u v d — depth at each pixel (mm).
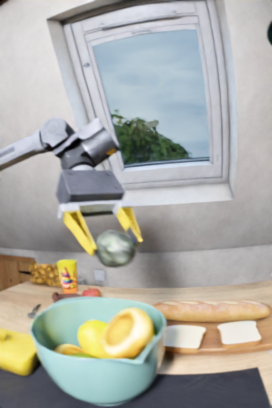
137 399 240
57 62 754
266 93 738
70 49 834
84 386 188
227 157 1155
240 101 792
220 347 351
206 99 974
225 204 1177
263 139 887
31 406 187
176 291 783
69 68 862
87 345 306
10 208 1428
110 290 835
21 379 252
